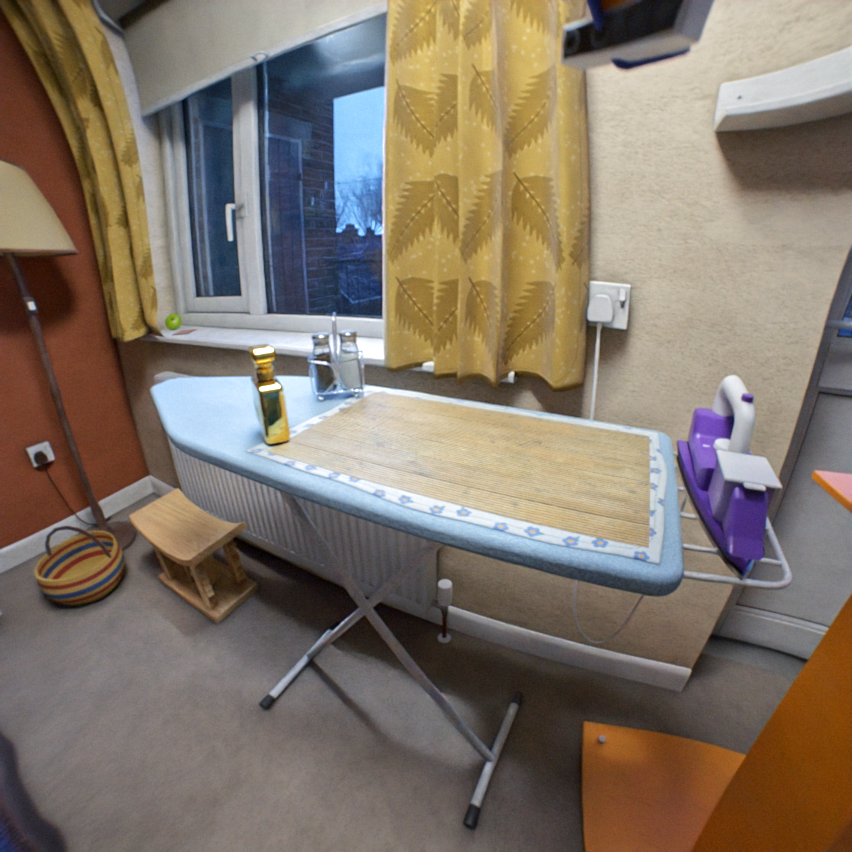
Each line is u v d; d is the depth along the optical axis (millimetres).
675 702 970
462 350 840
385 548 1183
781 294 636
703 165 624
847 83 469
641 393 826
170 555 1214
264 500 1371
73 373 1570
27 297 1204
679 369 774
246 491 1406
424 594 1174
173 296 1630
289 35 924
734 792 586
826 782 444
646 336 784
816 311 616
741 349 703
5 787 817
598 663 1092
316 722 967
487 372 863
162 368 1599
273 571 1546
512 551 412
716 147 604
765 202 599
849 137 531
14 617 1204
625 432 650
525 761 864
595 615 1058
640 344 795
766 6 527
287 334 1343
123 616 1238
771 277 635
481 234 779
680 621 946
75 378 1582
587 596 1049
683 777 794
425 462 569
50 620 1193
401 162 786
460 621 1274
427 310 941
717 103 575
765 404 710
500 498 485
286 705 1009
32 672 1033
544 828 730
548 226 752
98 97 1156
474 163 717
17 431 1392
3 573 1389
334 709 1011
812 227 579
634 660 1039
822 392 835
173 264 1567
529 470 545
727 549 366
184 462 1563
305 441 631
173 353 1522
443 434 653
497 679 1112
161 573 1470
